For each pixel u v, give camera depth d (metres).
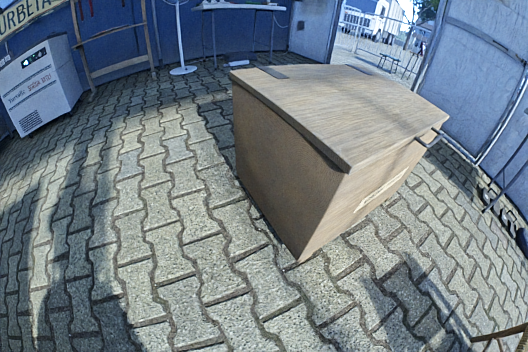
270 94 0.398
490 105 0.908
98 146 0.969
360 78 0.581
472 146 1.187
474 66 0.900
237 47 2.490
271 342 0.448
